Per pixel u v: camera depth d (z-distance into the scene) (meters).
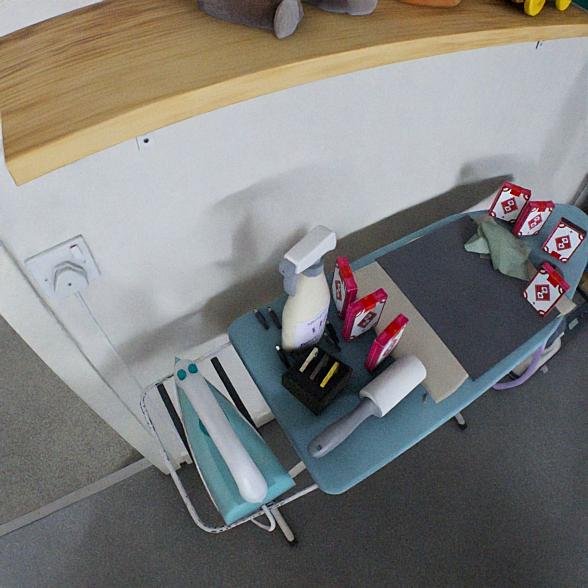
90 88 0.238
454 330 0.744
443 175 0.936
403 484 1.429
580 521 1.313
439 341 0.734
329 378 0.628
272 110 0.559
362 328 0.721
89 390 0.789
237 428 0.574
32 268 0.519
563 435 1.512
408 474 1.449
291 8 0.261
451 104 0.750
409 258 0.832
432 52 0.303
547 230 0.898
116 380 0.845
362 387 0.687
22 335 0.584
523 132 0.989
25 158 0.203
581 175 1.556
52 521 1.304
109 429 1.513
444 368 0.705
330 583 1.241
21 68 0.262
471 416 1.569
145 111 0.225
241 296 0.866
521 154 1.080
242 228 0.713
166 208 0.591
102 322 0.693
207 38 0.275
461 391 0.683
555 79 0.875
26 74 0.256
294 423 0.652
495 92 0.792
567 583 1.187
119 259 0.612
